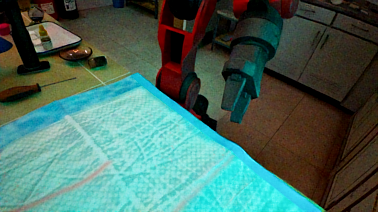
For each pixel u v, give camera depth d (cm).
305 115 183.8
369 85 168.1
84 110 38.1
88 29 279.2
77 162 29.8
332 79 185.1
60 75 46.2
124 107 39.8
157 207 25.7
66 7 289.4
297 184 129.7
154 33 290.7
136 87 45.2
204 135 36.5
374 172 78.3
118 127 35.7
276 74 226.6
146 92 44.2
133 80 46.9
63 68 48.5
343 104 189.4
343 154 136.1
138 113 38.8
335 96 189.6
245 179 30.6
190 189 27.9
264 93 203.7
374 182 73.2
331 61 179.3
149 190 27.6
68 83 44.3
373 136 103.4
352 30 158.5
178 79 82.9
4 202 24.3
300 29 185.2
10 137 31.9
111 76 47.9
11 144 31.0
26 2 249.1
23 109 37.1
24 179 27.0
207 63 238.9
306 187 128.6
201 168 30.7
